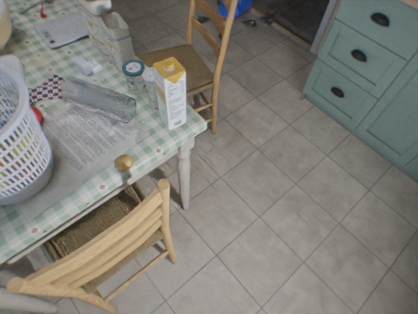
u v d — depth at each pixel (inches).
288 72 90.04
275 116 79.86
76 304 52.30
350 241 62.20
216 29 99.39
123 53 38.09
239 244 60.24
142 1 105.47
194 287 55.20
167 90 31.42
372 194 68.80
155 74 31.57
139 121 37.71
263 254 59.46
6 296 36.86
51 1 50.56
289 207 65.51
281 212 64.72
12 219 29.76
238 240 60.68
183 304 53.51
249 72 88.75
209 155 71.51
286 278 57.23
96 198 32.78
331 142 76.37
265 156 72.50
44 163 30.13
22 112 23.87
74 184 32.25
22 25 46.51
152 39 94.12
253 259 58.79
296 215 64.58
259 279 56.79
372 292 56.93
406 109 61.48
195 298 54.19
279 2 111.57
